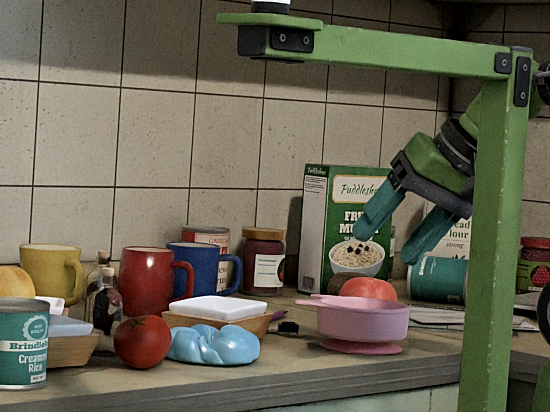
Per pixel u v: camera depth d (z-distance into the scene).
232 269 2.460
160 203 2.329
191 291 2.037
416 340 2.003
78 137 2.204
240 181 2.447
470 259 1.303
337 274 2.301
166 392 1.561
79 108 2.201
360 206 2.409
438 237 1.623
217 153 2.405
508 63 1.270
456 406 1.932
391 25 2.678
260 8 1.087
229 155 2.424
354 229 1.612
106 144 2.243
